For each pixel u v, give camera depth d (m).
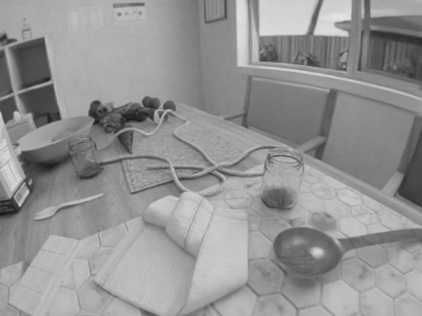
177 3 1.674
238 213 0.316
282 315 0.186
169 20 1.714
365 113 0.929
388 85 0.853
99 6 1.314
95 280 0.218
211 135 0.630
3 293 0.169
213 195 0.382
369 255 0.235
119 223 0.320
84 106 1.606
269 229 0.302
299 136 0.944
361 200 0.339
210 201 0.367
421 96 0.696
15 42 0.843
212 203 0.362
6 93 0.960
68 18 1.214
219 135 0.628
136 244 0.273
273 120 1.045
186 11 1.760
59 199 0.373
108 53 1.544
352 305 0.179
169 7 1.653
